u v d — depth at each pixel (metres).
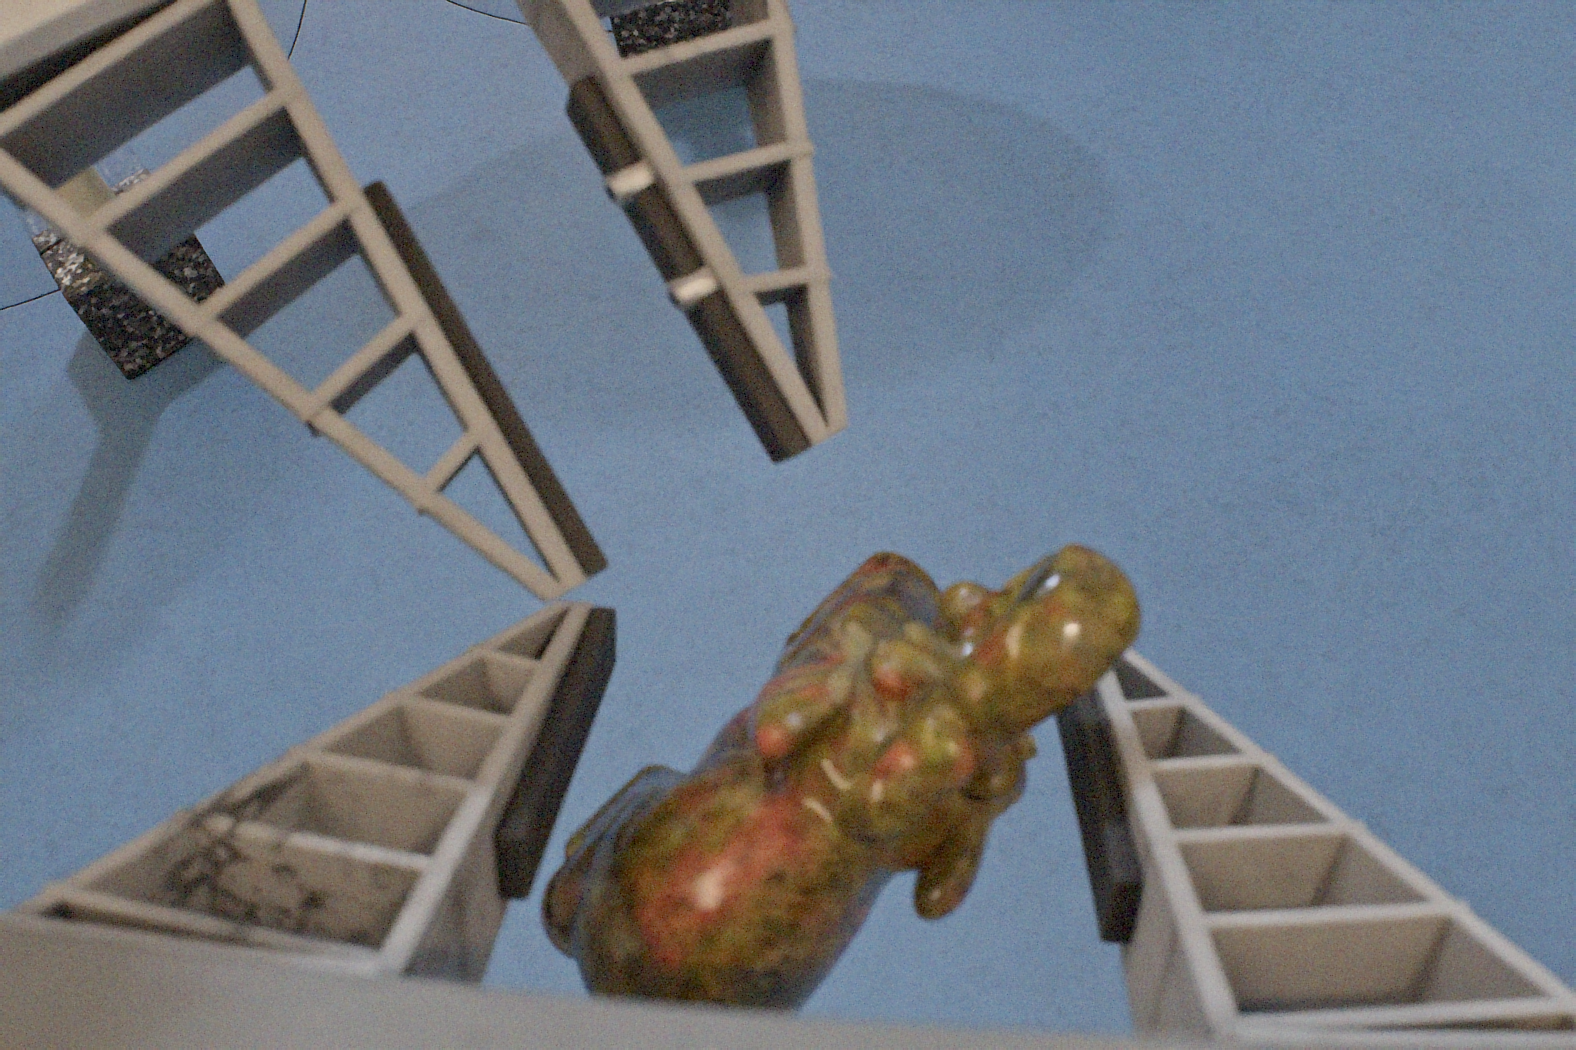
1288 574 0.394
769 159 0.096
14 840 0.387
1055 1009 0.332
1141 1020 0.078
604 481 0.440
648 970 0.087
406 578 0.427
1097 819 0.087
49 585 0.441
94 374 0.496
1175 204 0.483
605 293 0.487
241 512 0.449
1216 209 0.480
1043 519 0.414
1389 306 0.447
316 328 0.495
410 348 0.094
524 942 0.356
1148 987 0.077
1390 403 0.424
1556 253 0.453
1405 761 0.357
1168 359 0.443
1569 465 0.404
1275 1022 0.064
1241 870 0.081
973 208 0.492
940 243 0.484
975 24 0.554
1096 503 0.415
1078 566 0.084
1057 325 0.456
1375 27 0.531
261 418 0.473
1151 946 0.077
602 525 0.430
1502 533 0.393
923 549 0.412
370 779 0.083
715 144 0.527
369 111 0.567
